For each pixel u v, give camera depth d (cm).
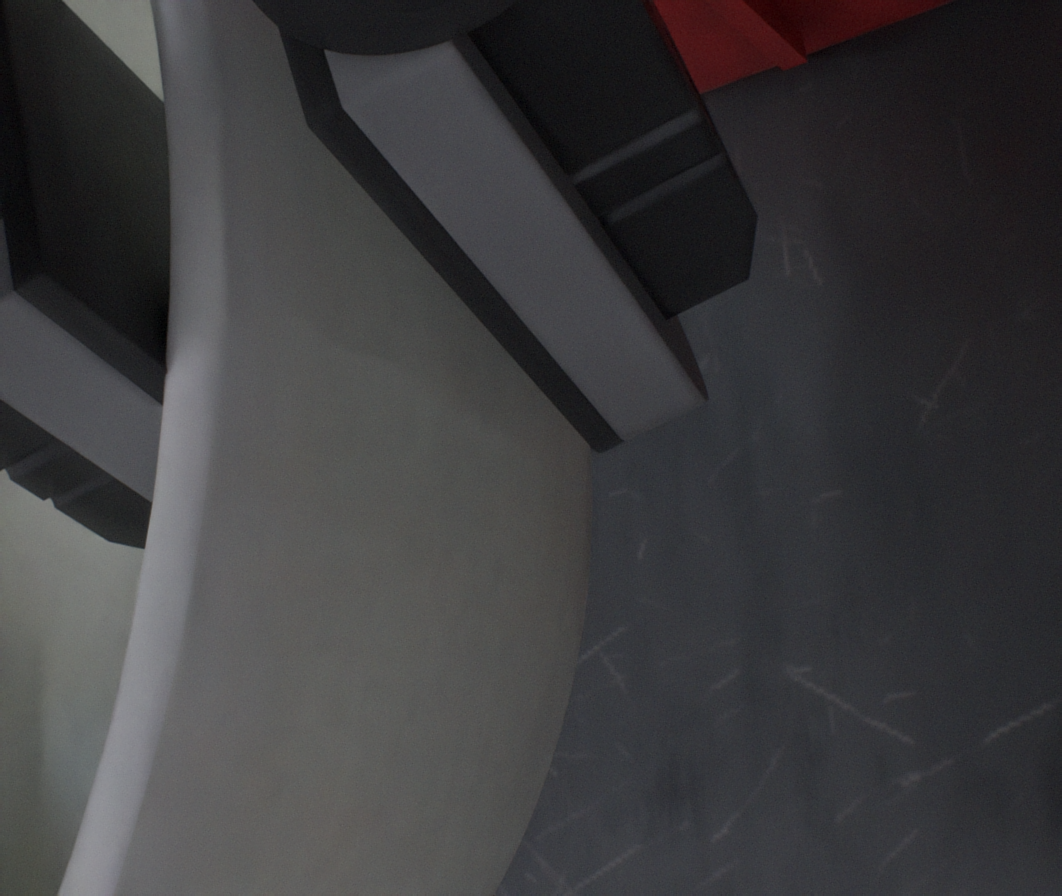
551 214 7.8
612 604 26.0
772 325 25.4
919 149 24.7
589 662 26.0
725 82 26.3
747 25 23.6
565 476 10.9
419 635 9.1
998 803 21.8
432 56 6.8
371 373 8.8
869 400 24.3
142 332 8.0
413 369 9.1
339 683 8.6
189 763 7.9
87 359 7.8
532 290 8.2
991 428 23.1
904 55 25.1
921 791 22.5
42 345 7.6
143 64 16.1
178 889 8.0
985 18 24.5
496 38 7.4
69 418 8.1
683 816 24.5
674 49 9.3
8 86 7.9
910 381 24.0
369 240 9.0
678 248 9.0
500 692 10.0
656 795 24.8
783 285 25.5
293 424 8.3
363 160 7.2
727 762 24.3
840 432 24.4
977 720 22.3
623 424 9.5
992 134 24.0
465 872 10.3
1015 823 21.6
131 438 8.4
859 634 23.6
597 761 25.5
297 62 7.1
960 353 23.6
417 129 7.1
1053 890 21.1
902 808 22.6
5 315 7.4
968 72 24.4
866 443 24.2
